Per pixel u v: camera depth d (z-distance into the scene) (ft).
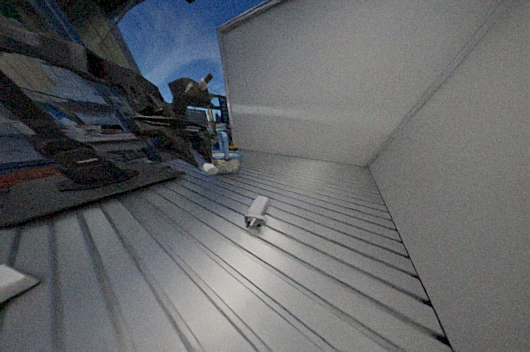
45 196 1.100
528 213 0.408
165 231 0.843
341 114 1.985
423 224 0.722
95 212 1.012
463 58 1.200
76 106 2.742
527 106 0.553
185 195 1.271
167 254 0.696
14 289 0.505
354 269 0.664
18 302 0.503
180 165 2.183
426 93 1.426
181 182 1.551
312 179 1.691
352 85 1.727
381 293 0.545
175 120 0.680
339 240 0.795
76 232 0.826
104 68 0.604
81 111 2.855
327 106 2.015
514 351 0.321
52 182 1.356
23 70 9.102
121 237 0.830
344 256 0.698
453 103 1.009
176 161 2.411
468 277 0.458
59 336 0.438
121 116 4.758
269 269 0.658
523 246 0.386
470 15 1.097
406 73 1.445
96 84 4.024
